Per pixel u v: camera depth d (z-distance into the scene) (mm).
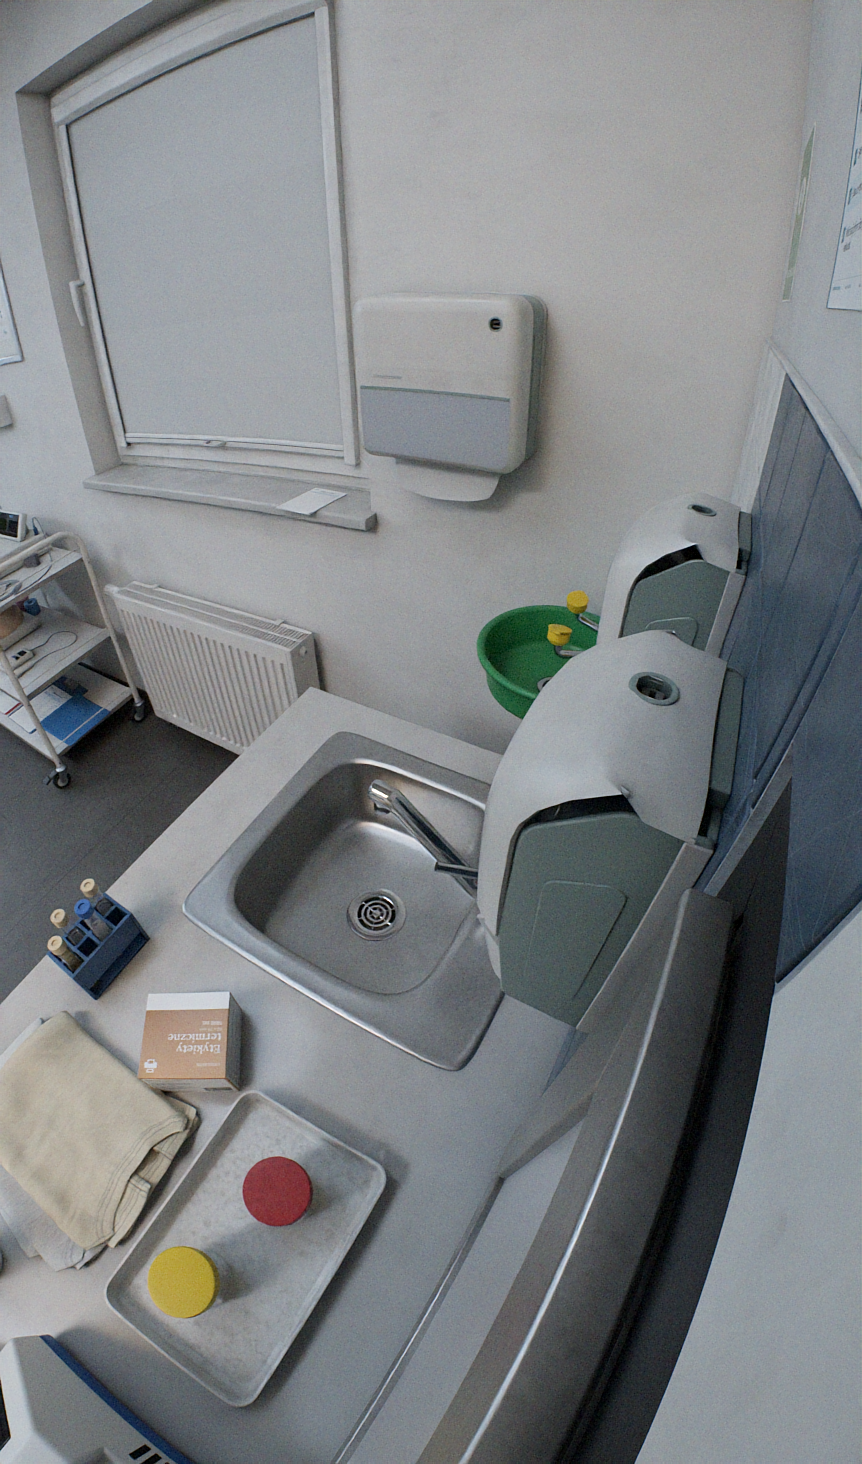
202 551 1660
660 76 512
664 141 575
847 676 116
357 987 634
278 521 1437
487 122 663
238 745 1982
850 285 193
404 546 1294
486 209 763
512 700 990
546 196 708
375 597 1433
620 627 466
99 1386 303
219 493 1432
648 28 469
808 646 159
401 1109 530
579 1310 85
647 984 158
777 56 420
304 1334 368
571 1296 88
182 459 1617
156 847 787
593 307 793
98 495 1756
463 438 932
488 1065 561
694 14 429
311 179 908
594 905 270
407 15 577
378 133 739
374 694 1658
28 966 1535
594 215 696
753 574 344
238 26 701
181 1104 524
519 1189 262
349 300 1061
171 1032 539
